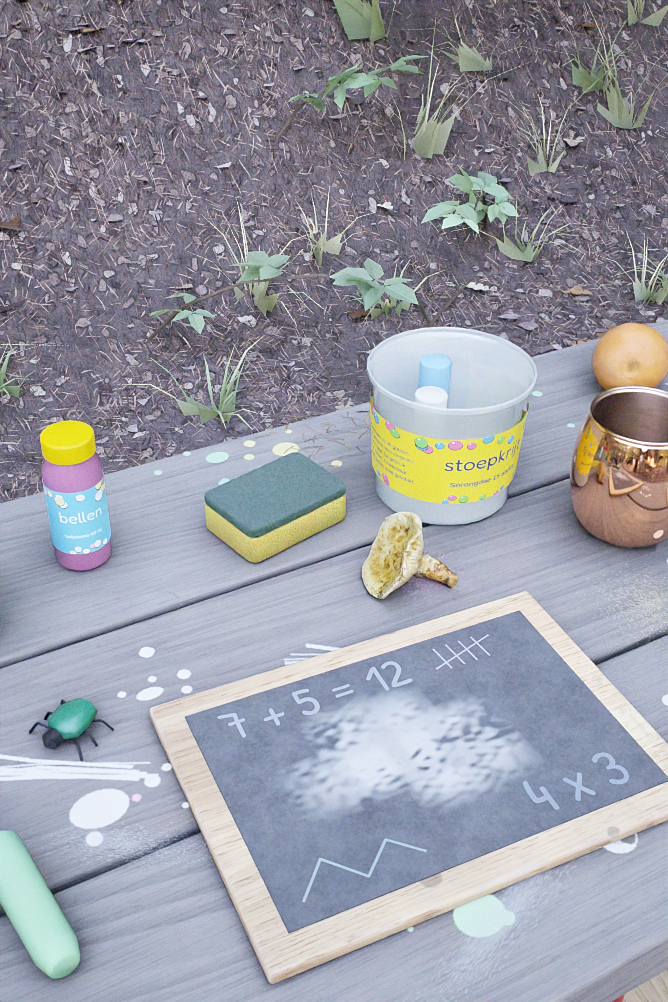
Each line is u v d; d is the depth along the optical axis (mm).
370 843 625
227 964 577
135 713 716
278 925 584
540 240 2293
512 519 889
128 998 561
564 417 1015
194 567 835
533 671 736
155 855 630
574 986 572
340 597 810
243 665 752
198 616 791
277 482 869
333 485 867
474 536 870
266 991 566
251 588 817
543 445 977
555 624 775
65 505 791
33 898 579
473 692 720
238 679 742
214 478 929
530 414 1018
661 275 2265
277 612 796
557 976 575
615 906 608
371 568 822
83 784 670
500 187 2193
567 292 2229
